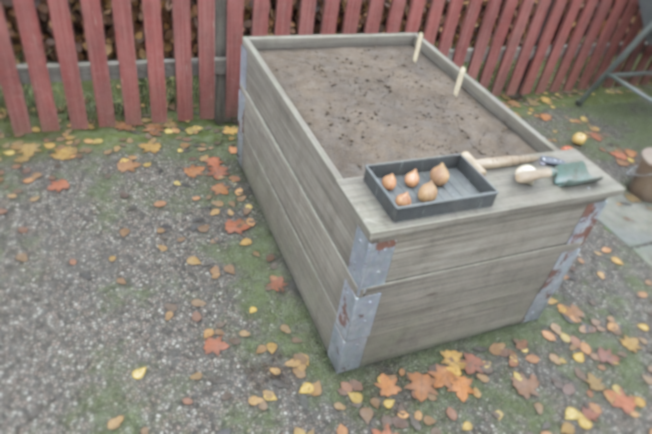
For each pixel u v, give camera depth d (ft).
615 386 5.899
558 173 5.201
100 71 7.565
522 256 5.445
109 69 7.663
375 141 5.719
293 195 6.037
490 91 10.680
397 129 6.028
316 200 5.431
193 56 9.848
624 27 10.882
